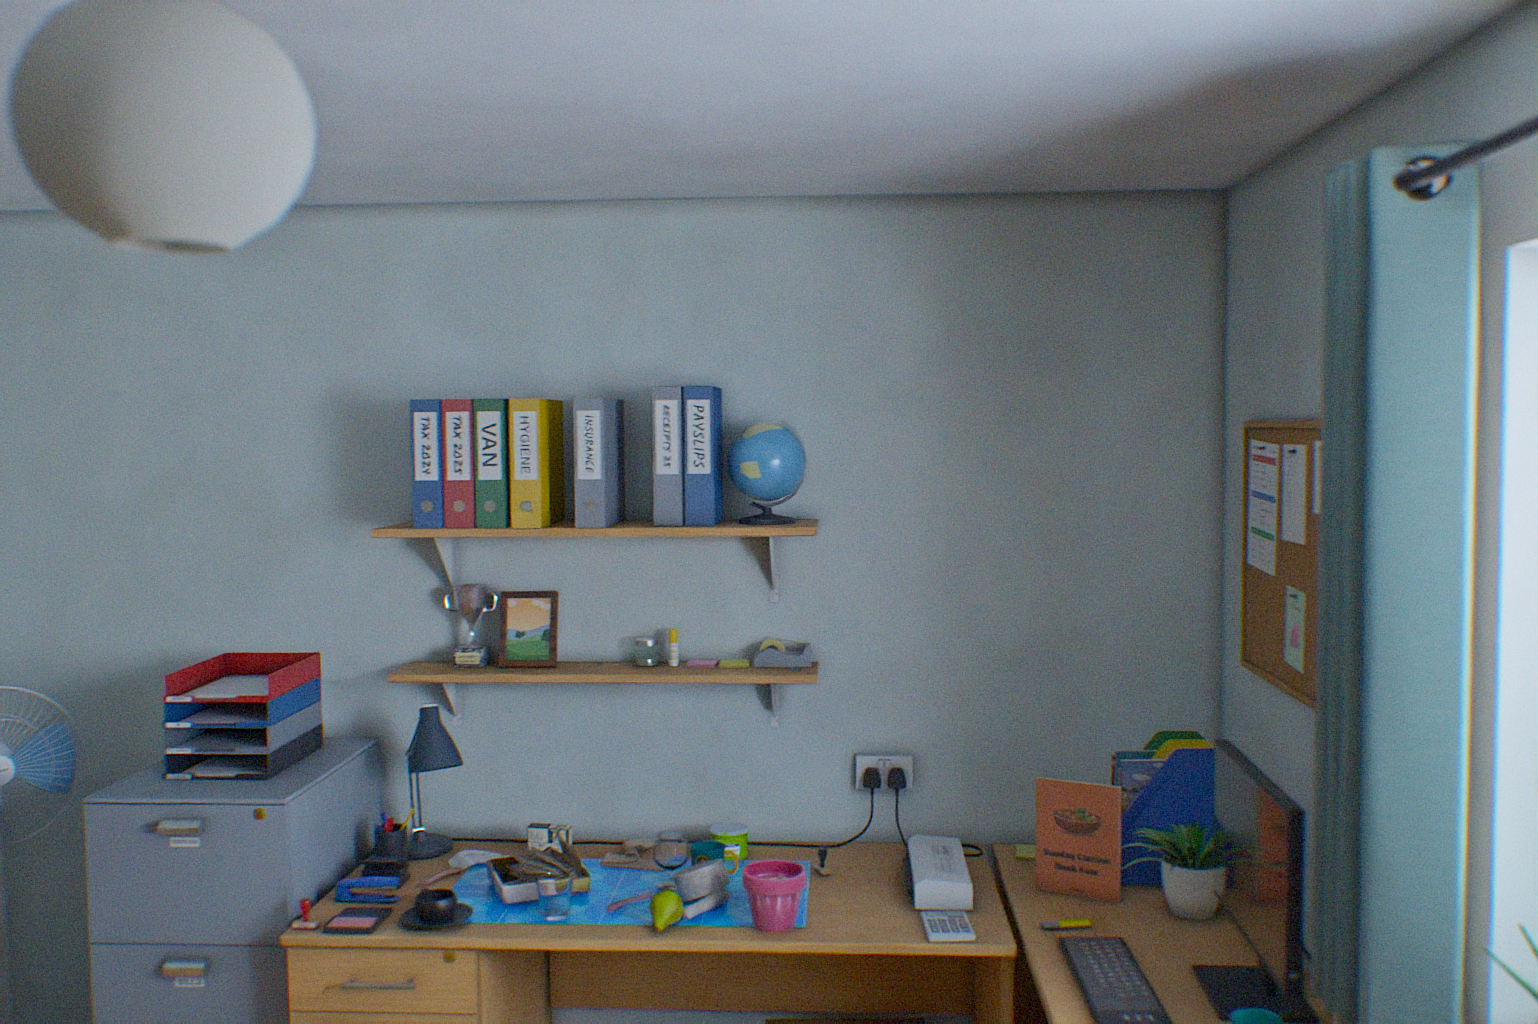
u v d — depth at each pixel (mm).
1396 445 2021
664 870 3391
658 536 3327
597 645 3655
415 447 3350
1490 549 2069
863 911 3103
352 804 3483
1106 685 3583
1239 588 3394
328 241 3629
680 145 2891
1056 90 2445
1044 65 2275
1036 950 2863
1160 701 3578
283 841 3073
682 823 3671
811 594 3613
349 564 3680
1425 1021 2028
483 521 3352
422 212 3610
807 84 2387
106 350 3682
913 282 3548
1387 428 2026
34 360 3695
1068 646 3583
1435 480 1998
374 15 1971
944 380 3559
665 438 3348
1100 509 3556
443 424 3342
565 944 2947
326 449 3664
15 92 1354
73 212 1397
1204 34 2102
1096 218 3511
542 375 3618
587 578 3645
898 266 3548
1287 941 2347
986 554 3580
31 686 3752
